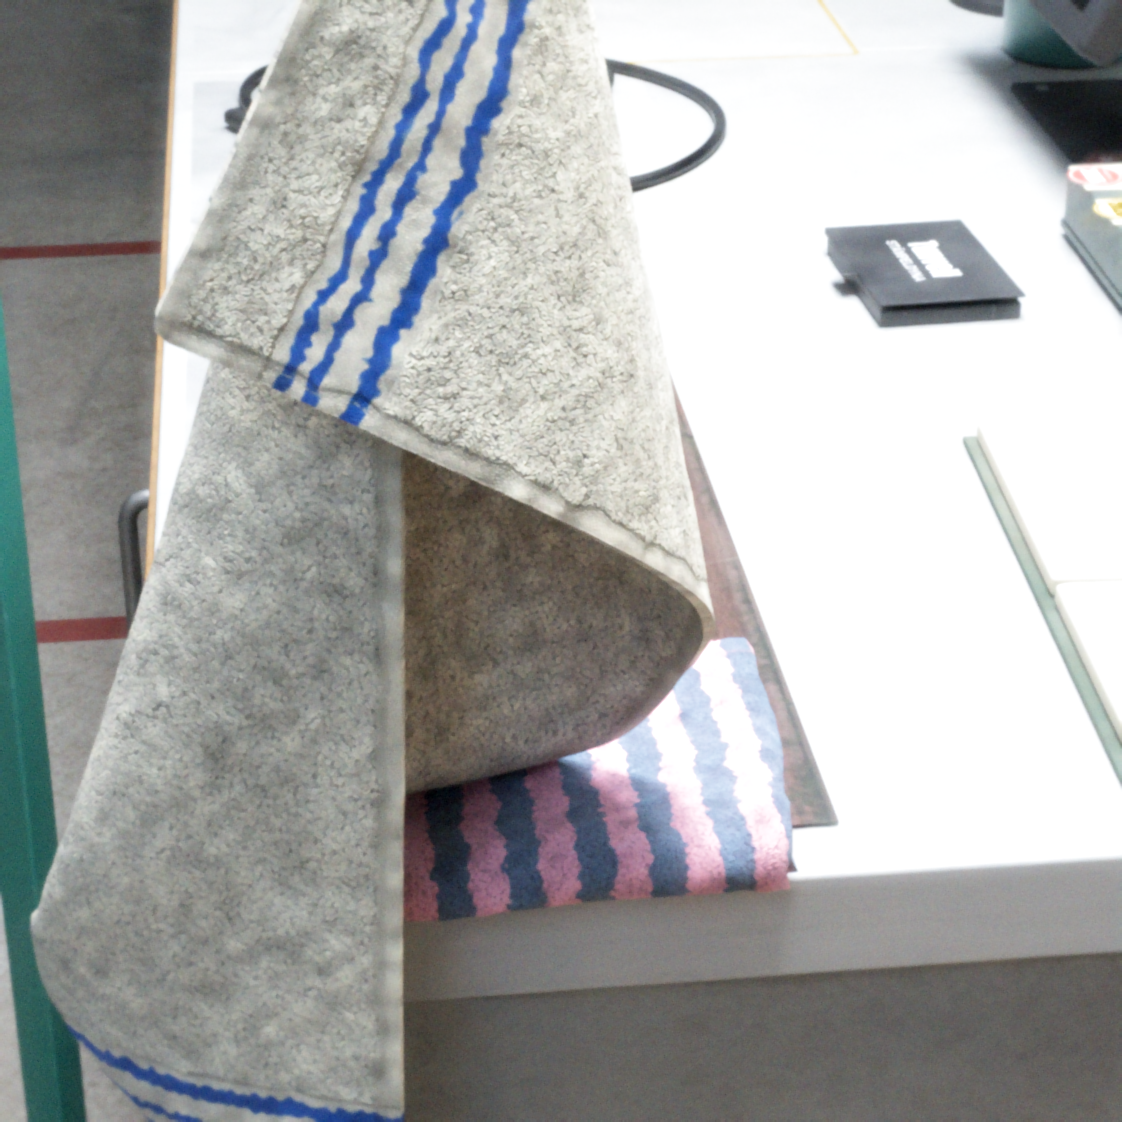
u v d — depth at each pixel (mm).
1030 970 907
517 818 863
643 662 856
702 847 847
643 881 845
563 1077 906
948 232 1356
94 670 2802
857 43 1693
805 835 890
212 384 737
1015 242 1380
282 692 753
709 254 1365
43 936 821
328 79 664
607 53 1674
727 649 960
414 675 837
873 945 885
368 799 763
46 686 2773
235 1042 812
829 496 1117
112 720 778
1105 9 1364
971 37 1705
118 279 3787
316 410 718
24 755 1525
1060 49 1637
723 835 850
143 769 774
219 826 776
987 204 1430
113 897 796
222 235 671
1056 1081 931
